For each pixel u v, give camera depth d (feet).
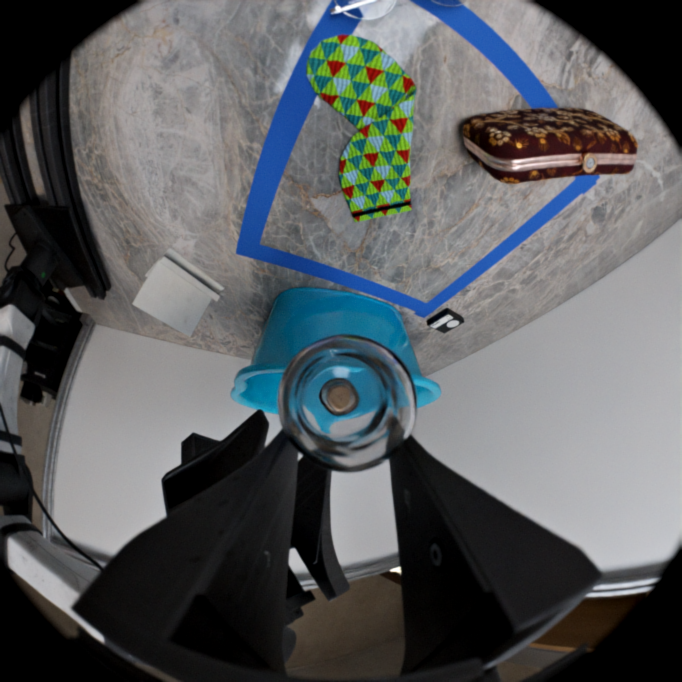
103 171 0.576
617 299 0.943
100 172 0.574
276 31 0.295
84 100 0.258
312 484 0.514
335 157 0.729
